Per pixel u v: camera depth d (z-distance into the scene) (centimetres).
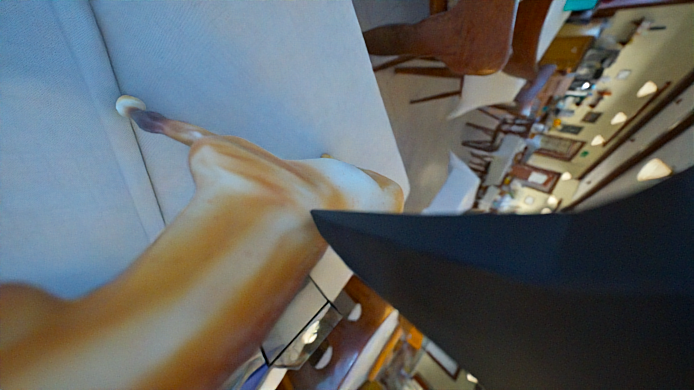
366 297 63.7
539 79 121.7
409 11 119.5
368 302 63.3
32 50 8.0
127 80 10.1
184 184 13.7
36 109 8.6
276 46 14.3
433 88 180.7
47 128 9.0
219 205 5.2
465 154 380.0
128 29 9.5
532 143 310.1
